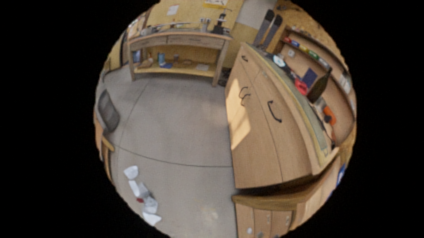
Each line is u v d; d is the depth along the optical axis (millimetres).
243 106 873
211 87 1725
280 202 275
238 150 869
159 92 1342
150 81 1432
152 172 704
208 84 1758
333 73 378
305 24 465
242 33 1570
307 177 522
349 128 220
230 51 1914
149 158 786
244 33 1568
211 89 1691
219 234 432
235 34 1591
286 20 780
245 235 319
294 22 645
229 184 875
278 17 632
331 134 353
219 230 480
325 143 233
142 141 847
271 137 493
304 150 282
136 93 1186
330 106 470
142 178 608
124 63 1615
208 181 846
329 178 154
